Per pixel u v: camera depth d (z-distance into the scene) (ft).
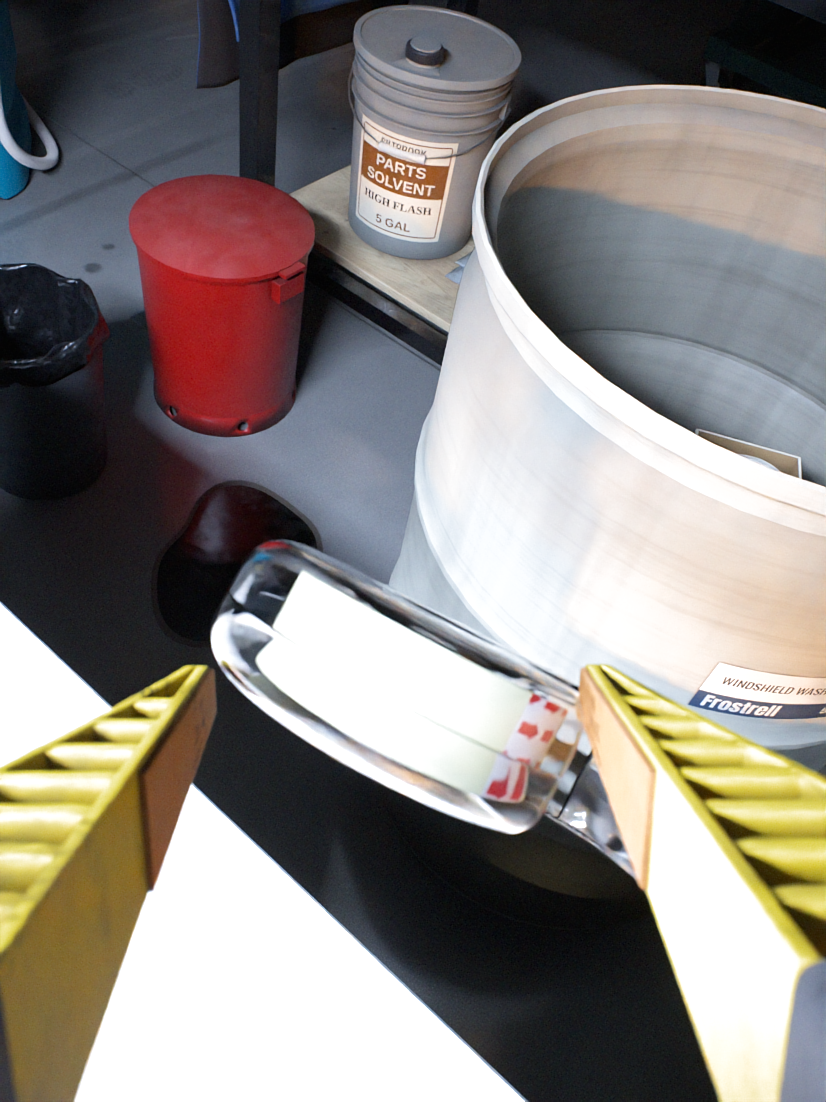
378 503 5.625
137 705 0.461
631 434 2.099
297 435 5.894
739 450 3.410
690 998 0.340
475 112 5.407
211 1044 1.345
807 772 0.374
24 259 6.620
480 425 2.501
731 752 0.403
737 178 3.267
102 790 0.371
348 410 6.107
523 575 2.571
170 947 1.419
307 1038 1.368
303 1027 1.376
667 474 2.094
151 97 8.328
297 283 5.087
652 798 0.386
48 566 4.997
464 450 2.631
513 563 2.585
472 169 5.756
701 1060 3.898
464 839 3.742
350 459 5.826
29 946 0.269
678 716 0.440
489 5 10.781
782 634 2.258
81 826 0.327
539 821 3.330
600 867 3.479
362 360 6.448
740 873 0.294
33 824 0.340
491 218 2.506
